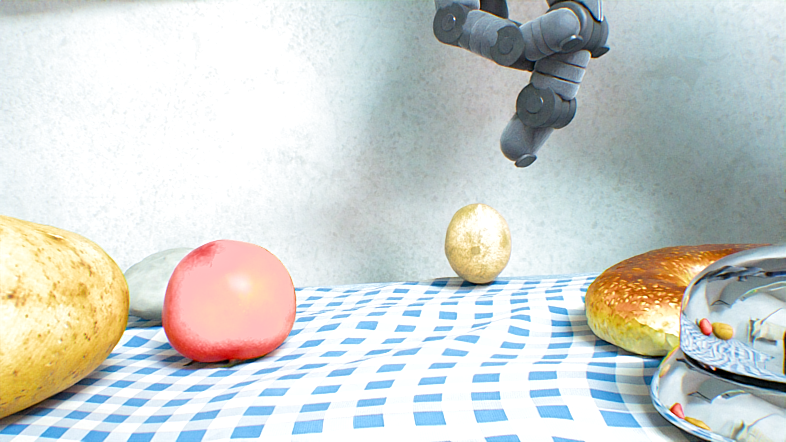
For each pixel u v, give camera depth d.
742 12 0.511
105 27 0.597
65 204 0.619
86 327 0.249
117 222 0.612
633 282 0.277
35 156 0.619
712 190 0.526
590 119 0.536
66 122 0.611
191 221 0.600
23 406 0.240
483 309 0.349
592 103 0.535
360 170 0.570
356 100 0.566
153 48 0.591
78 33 0.602
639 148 0.532
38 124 0.616
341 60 0.565
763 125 0.516
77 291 0.244
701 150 0.524
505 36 0.376
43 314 0.227
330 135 0.572
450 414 0.206
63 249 0.250
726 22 0.514
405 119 0.560
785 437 0.160
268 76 0.576
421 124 0.558
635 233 0.538
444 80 0.552
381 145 0.565
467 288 0.420
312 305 0.410
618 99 0.531
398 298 0.404
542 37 0.363
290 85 0.574
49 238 0.249
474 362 0.258
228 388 0.259
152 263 0.405
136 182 0.605
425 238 0.566
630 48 0.526
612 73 0.530
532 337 0.298
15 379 0.223
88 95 0.605
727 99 0.518
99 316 0.256
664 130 0.528
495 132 0.549
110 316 0.263
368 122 0.566
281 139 0.579
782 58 0.510
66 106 0.610
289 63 0.572
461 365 0.255
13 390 0.225
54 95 0.611
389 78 0.559
